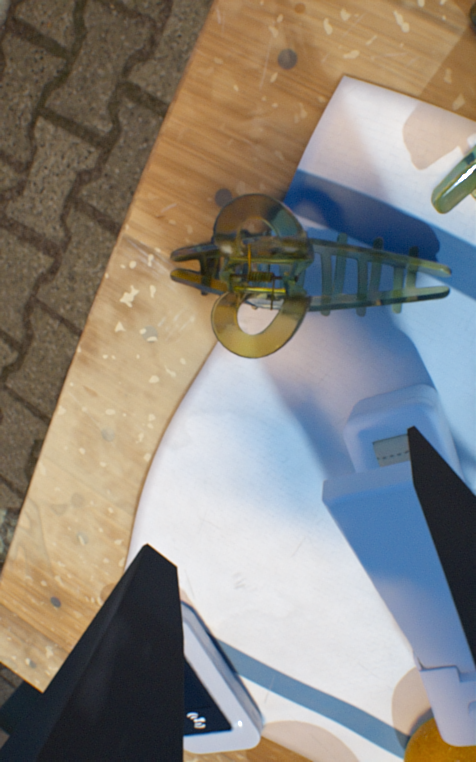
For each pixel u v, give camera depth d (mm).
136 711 105
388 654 254
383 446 199
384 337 212
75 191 1083
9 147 1096
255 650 279
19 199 1124
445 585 180
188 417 250
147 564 123
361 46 187
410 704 259
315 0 187
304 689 276
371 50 186
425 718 259
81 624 317
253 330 229
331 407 228
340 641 260
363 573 245
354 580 248
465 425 212
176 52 940
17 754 90
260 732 282
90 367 261
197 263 230
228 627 280
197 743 297
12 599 330
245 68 201
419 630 200
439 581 179
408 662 253
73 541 298
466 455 215
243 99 205
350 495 162
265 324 227
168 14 926
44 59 1019
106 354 256
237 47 200
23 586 323
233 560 264
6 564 322
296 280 168
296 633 268
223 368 238
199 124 213
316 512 244
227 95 206
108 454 273
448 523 76
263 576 262
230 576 268
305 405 231
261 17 194
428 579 179
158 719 108
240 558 263
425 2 176
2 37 1036
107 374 259
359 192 200
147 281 239
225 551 264
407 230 198
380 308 210
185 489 262
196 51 205
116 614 110
